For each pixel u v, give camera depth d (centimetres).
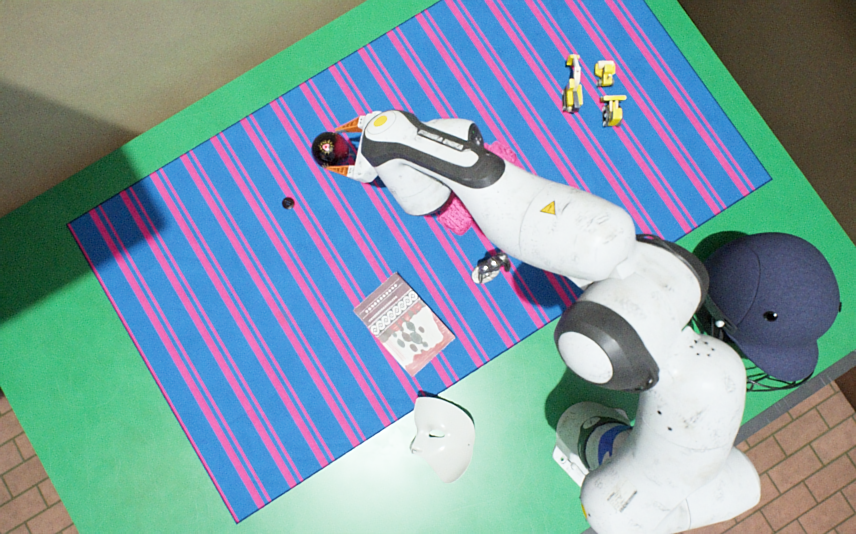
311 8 111.9
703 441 52.8
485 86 109.9
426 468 102.1
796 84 129.2
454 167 59.9
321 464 102.2
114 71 97.1
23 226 107.4
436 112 109.4
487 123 109.1
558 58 110.4
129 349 104.7
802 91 128.8
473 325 104.8
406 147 64.8
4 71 84.1
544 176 107.9
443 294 105.5
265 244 106.7
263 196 107.7
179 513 101.5
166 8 90.6
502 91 109.8
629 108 109.3
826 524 174.1
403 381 103.7
